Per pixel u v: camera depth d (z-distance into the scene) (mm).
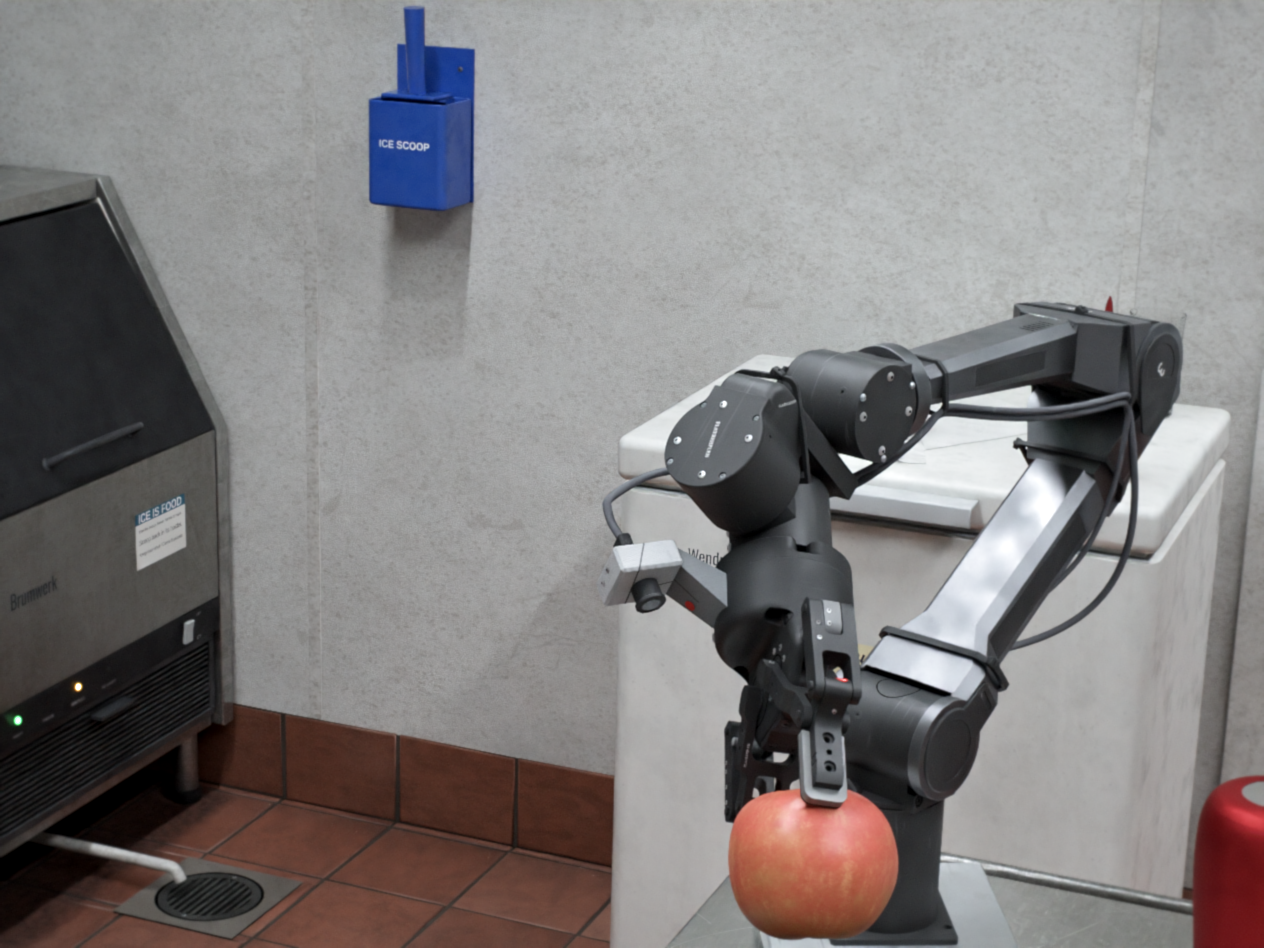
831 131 3175
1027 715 2661
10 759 3259
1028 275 3119
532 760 3608
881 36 3116
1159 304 3062
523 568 3531
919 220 3159
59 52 3623
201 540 3623
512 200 3386
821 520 1274
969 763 1417
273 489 3670
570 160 3335
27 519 3203
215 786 3850
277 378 3616
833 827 1141
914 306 3191
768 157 3219
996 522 1486
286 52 3469
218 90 3530
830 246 3216
